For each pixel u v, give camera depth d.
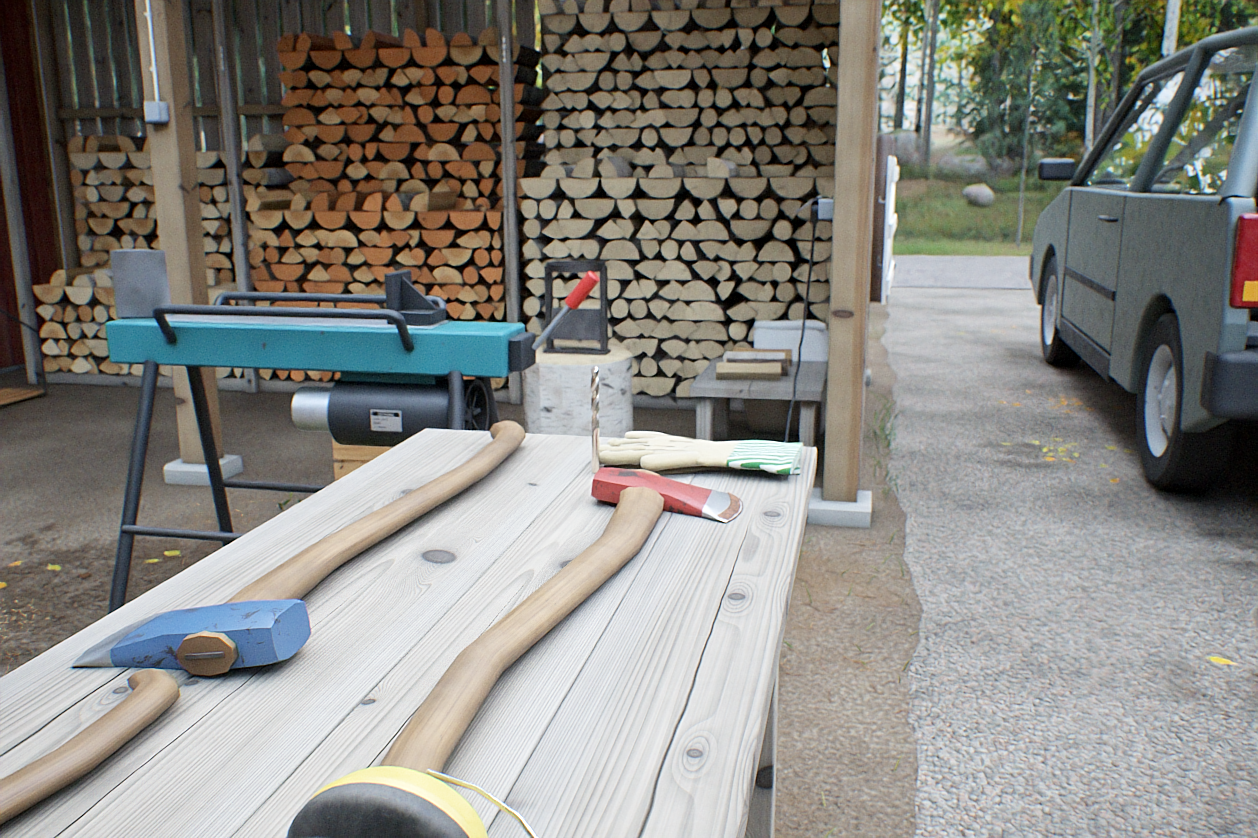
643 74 4.763
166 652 0.816
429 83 4.985
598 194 4.749
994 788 1.832
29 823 0.628
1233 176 2.870
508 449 1.354
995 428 4.329
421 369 2.290
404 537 1.110
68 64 5.835
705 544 1.084
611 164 4.532
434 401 2.312
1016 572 2.801
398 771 0.533
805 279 4.453
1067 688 2.180
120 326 2.426
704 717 0.744
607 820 0.627
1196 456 3.258
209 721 0.742
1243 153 2.880
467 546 1.082
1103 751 1.946
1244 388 2.853
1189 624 2.479
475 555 1.057
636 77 4.893
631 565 1.028
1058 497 3.429
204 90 5.698
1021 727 2.030
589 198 4.708
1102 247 4.361
